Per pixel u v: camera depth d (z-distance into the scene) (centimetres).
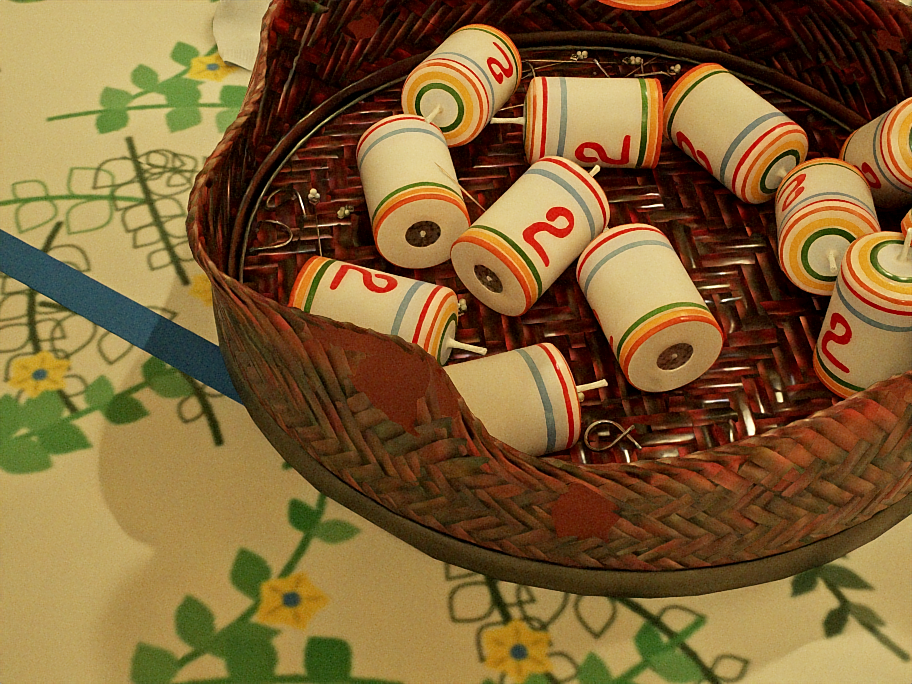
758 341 56.5
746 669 46.8
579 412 49.9
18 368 55.3
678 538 46.2
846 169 57.7
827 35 64.7
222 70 69.0
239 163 59.8
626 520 45.4
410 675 46.4
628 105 60.8
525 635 47.5
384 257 57.9
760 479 44.9
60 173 63.4
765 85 67.9
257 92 55.5
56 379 54.9
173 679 46.1
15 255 59.6
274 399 50.6
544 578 48.4
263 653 46.8
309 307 52.4
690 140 61.9
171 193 62.6
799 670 46.8
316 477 51.1
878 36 62.6
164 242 60.4
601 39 69.7
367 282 52.5
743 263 59.6
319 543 49.9
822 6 63.2
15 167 63.6
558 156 61.6
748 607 48.4
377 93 67.2
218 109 66.8
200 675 46.2
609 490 43.9
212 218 53.1
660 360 52.9
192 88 67.9
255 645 47.0
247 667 46.4
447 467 46.1
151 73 68.7
